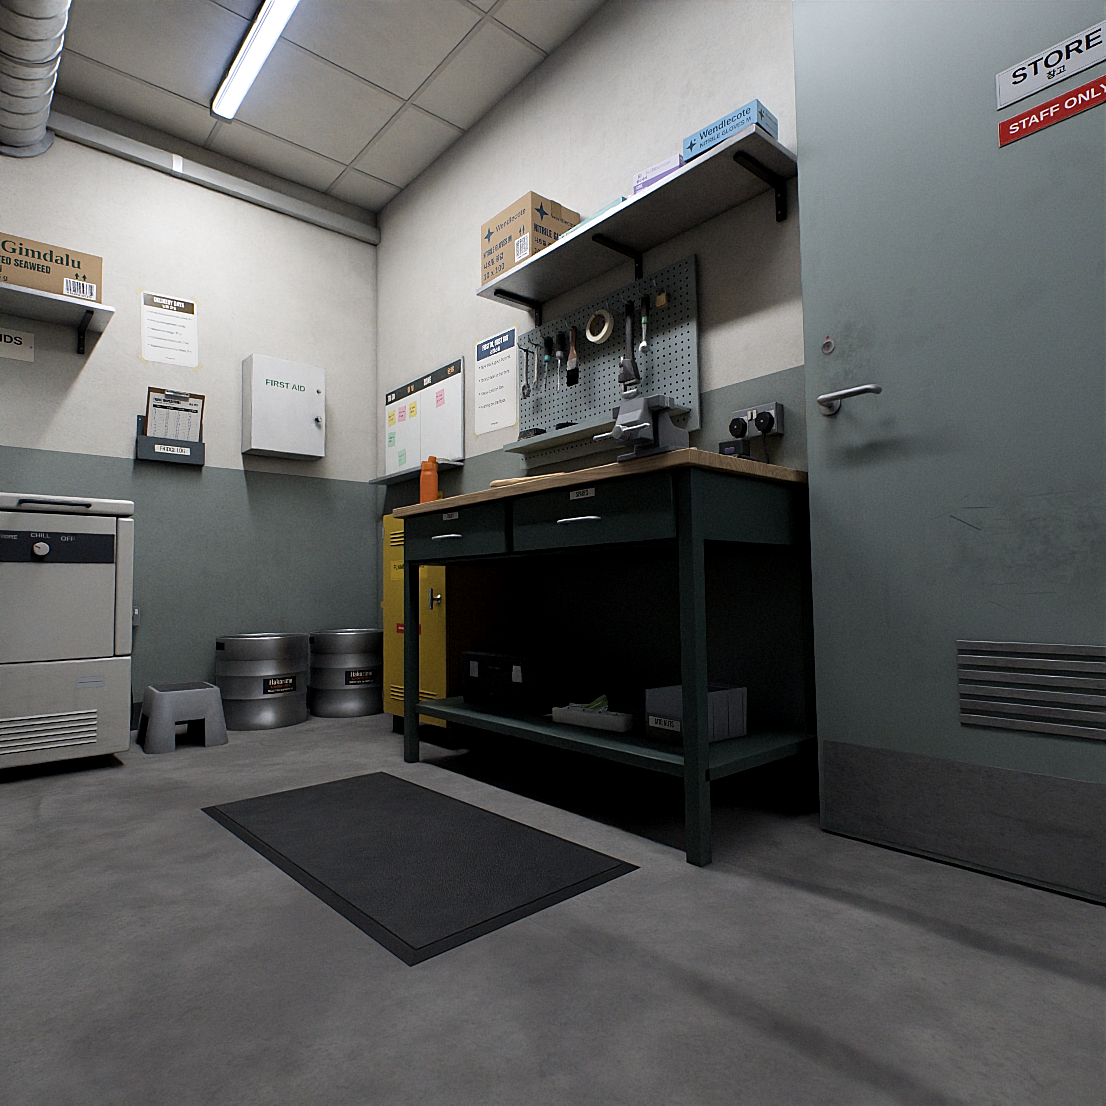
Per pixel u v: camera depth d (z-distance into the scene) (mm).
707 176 1927
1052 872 1292
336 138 3269
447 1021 932
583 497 1712
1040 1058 843
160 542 3117
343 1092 802
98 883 1399
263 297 3475
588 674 2517
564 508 1766
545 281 2564
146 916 1251
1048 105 1326
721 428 2104
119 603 2372
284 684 3049
